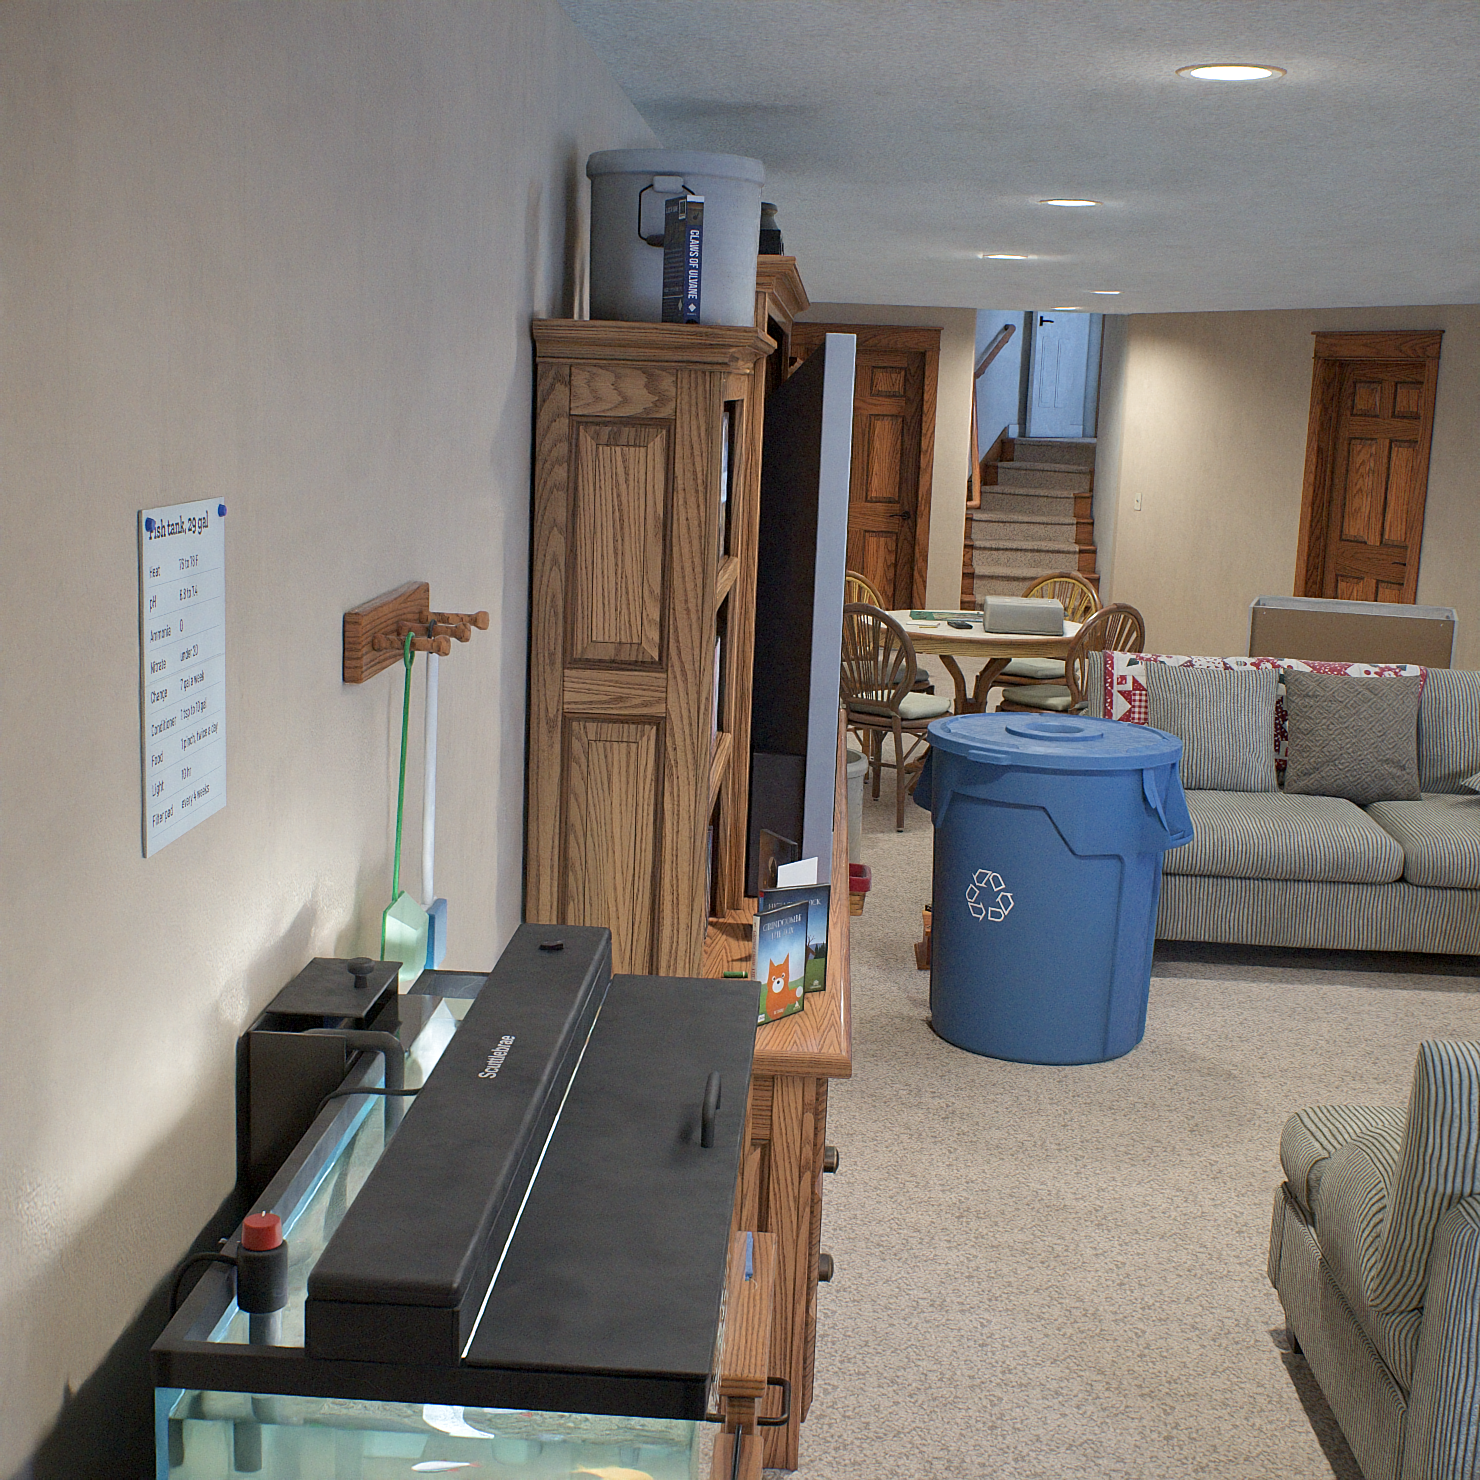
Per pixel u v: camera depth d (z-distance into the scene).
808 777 3.989
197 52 1.417
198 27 1.417
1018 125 4.301
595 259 3.269
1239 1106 5.087
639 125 4.364
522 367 2.923
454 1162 1.312
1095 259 8.292
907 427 13.562
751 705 3.949
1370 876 6.141
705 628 3.056
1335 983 6.212
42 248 1.161
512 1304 1.215
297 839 1.789
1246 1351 3.769
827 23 3.193
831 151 4.903
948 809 5.394
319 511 1.812
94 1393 1.336
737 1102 1.572
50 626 1.199
